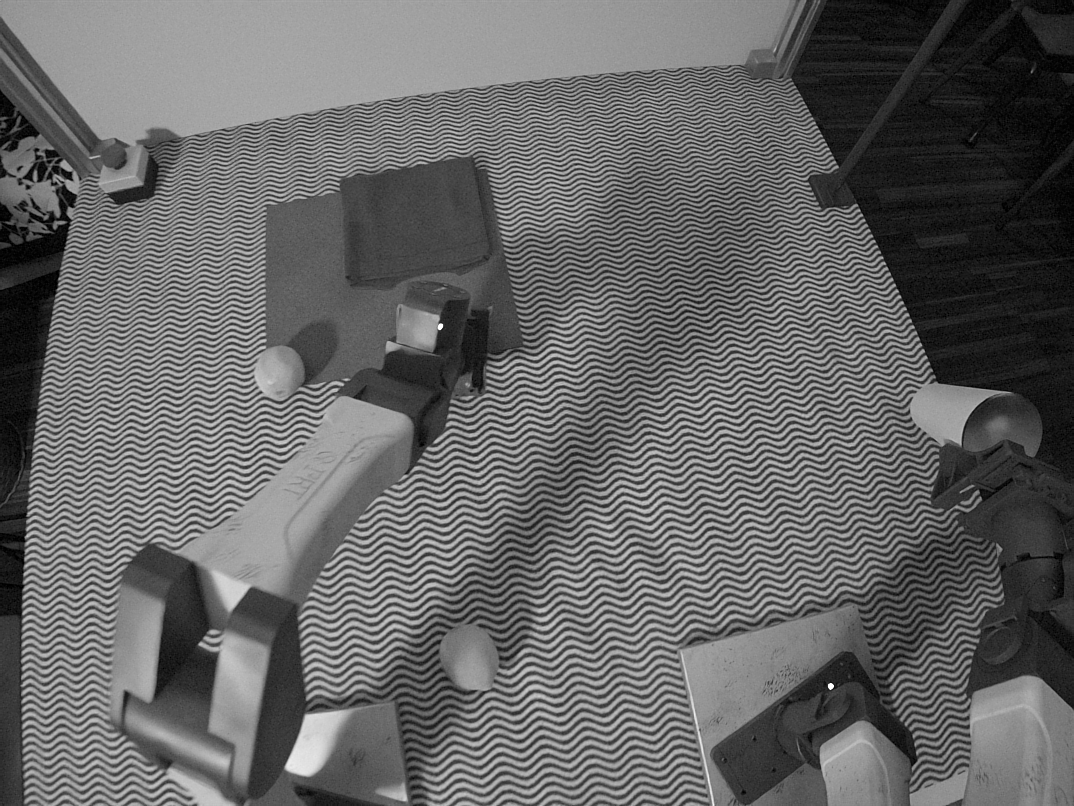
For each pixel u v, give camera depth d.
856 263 0.798
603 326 0.753
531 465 0.685
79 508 0.653
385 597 0.628
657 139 0.873
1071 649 0.342
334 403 0.413
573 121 0.884
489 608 0.626
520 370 0.729
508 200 0.825
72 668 0.584
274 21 0.725
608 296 0.769
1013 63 2.085
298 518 0.313
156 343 0.736
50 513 0.649
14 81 0.650
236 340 0.739
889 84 1.974
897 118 1.906
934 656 0.605
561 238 0.802
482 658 0.557
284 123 0.880
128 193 0.805
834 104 1.916
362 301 0.759
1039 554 0.387
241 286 0.769
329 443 0.372
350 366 0.725
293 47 0.771
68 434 0.688
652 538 0.656
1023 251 1.709
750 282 0.781
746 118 0.896
